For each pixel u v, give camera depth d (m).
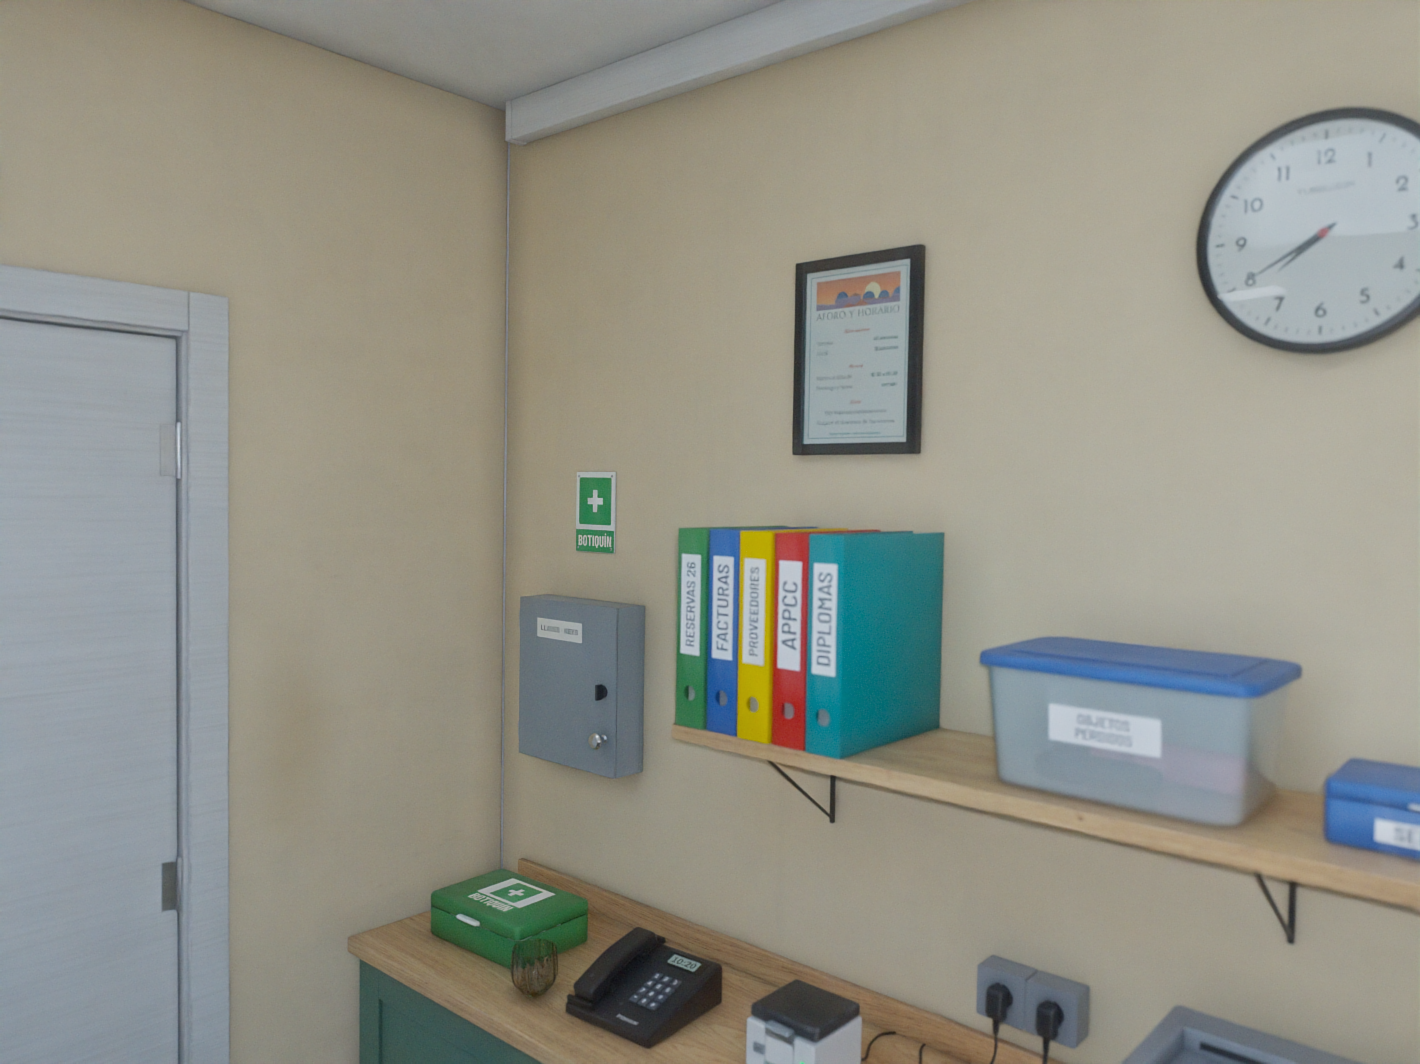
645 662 2.157
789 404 1.905
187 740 1.926
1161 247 1.474
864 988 1.811
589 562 2.263
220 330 1.933
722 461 2.012
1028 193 1.601
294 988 2.103
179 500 1.912
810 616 1.520
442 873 2.358
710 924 2.051
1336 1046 1.347
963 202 1.672
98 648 1.823
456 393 2.339
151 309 1.843
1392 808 1.122
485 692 2.428
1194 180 1.444
